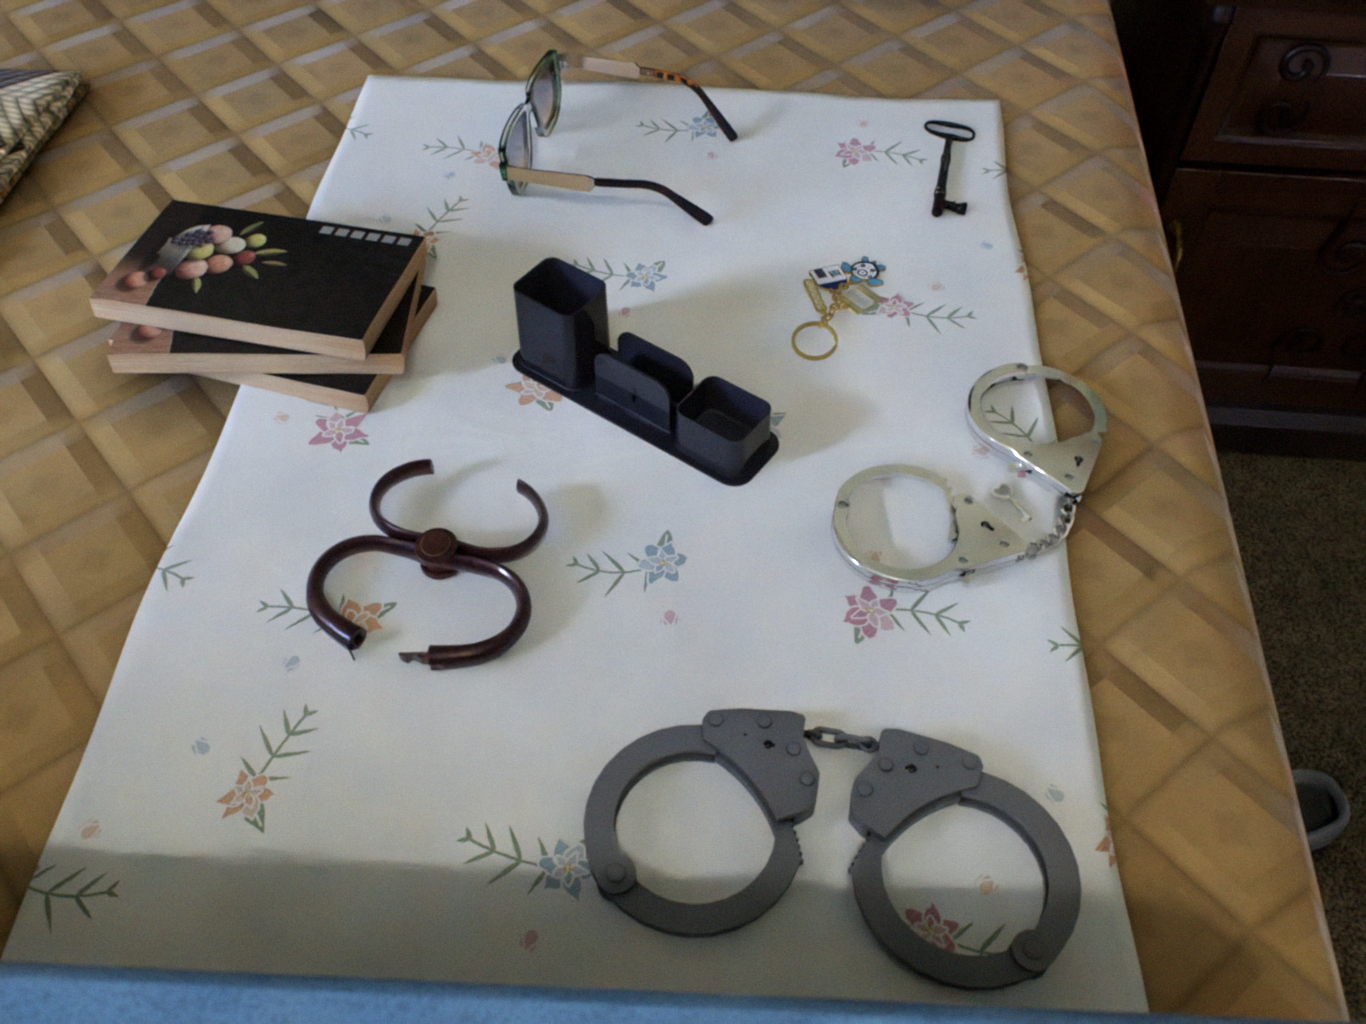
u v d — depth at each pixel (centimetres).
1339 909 120.7
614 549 69.2
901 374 78.3
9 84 94.1
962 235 87.1
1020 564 68.8
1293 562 147.5
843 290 83.3
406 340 75.5
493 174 91.0
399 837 58.3
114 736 61.4
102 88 97.8
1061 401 77.4
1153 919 56.7
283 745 61.3
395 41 102.8
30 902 56.0
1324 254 134.2
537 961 54.6
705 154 92.9
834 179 91.1
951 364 78.9
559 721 62.3
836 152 93.2
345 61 100.7
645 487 72.1
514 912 56.0
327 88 98.2
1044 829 57.5
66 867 57.1
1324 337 143.4
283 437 74.2
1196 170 128.0
